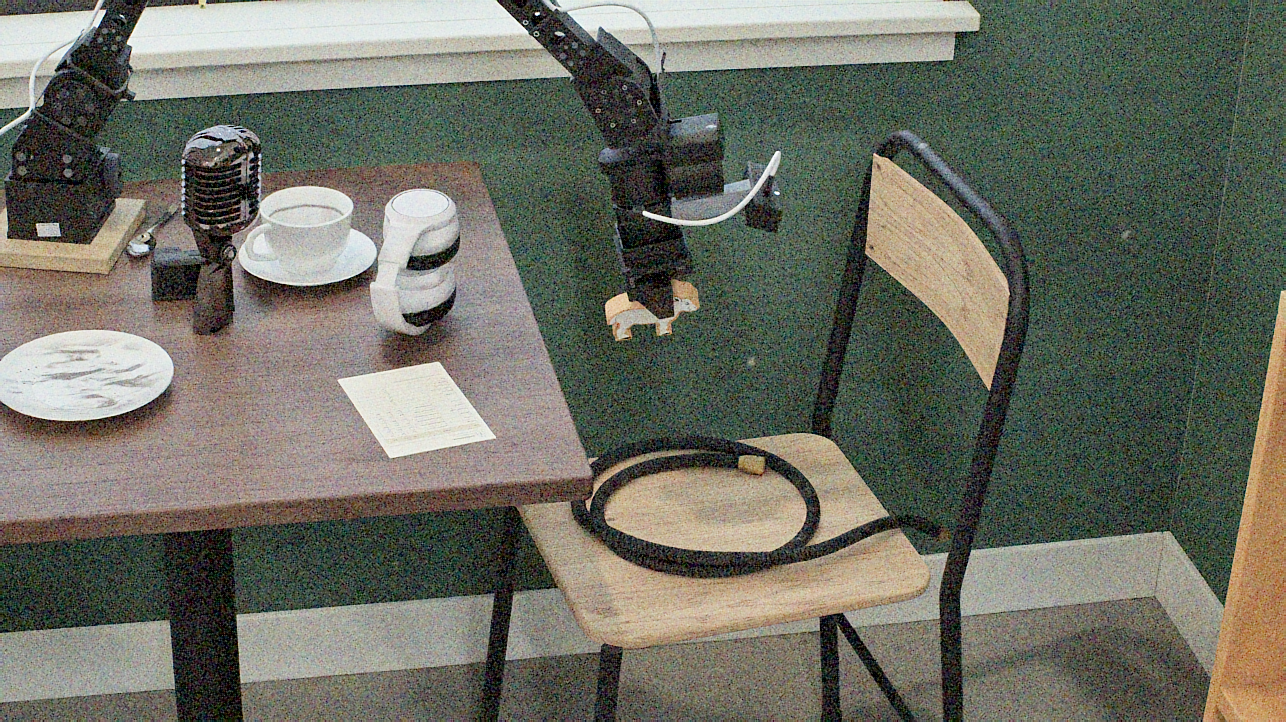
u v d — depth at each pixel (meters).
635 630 2.481
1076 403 3.214
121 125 2.753
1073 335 3.162
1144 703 3.167
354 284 2.492
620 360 3.037
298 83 2.763
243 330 2.399
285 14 2.777
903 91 2.943
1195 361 3.223
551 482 2.182
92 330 2.351
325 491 2.149
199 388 2.297
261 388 2.301
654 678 3.181
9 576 2.999
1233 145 3.070
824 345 3.089
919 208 2.632
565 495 2.192
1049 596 3.343
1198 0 2.968
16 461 2.170
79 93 2.431
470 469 2.191
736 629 2.508
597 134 2.885
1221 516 3.182
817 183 2.978
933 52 2.913
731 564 2.556
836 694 3.070
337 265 2.514
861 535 2.615
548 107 2.856
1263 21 2.958
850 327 2.800
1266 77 2.963
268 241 2.479
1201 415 3.224
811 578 2.575
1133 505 3.315
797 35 2.823
